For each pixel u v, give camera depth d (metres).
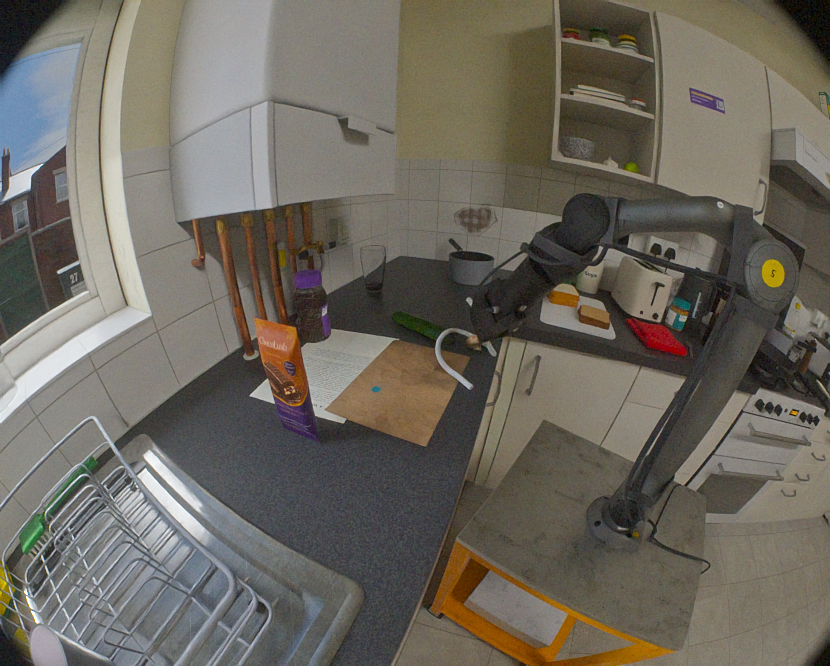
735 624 0.403
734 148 0.453
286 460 0.390
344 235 0.921
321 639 0.191
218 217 0.447
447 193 1.227
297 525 0.306
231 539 0.270
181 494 0.305
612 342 0.739
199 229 0.433
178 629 0.155
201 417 0.444
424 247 1.398
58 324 0.296
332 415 0.478
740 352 0.190
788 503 0.611
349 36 0.310
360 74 0.381
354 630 0.206
